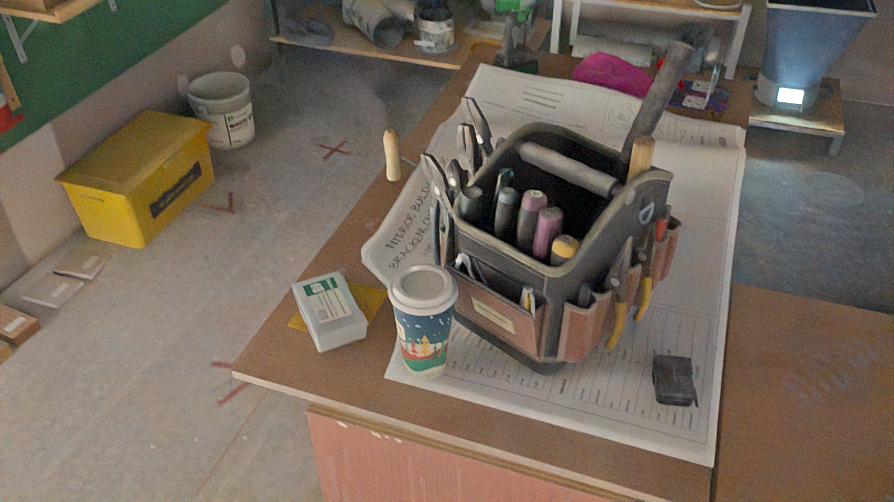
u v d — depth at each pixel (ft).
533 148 3.570
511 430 3.427
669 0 9.669
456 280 3.538
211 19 10.389
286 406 6.856
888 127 10.587
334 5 11.887
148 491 6.194
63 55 8.051
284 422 6.719
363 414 3.544
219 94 10.437
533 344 3.447
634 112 5.350
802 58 9.740
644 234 3.421
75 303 7.912
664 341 3.837
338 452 3.709
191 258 8.465
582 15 11.691
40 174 8.135
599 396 3.562
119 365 7.247
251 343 3.849
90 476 6.307
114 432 6.647
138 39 9.066
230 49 10.954
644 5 9.658
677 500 3.152
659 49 10.985
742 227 8.859
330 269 4.289
